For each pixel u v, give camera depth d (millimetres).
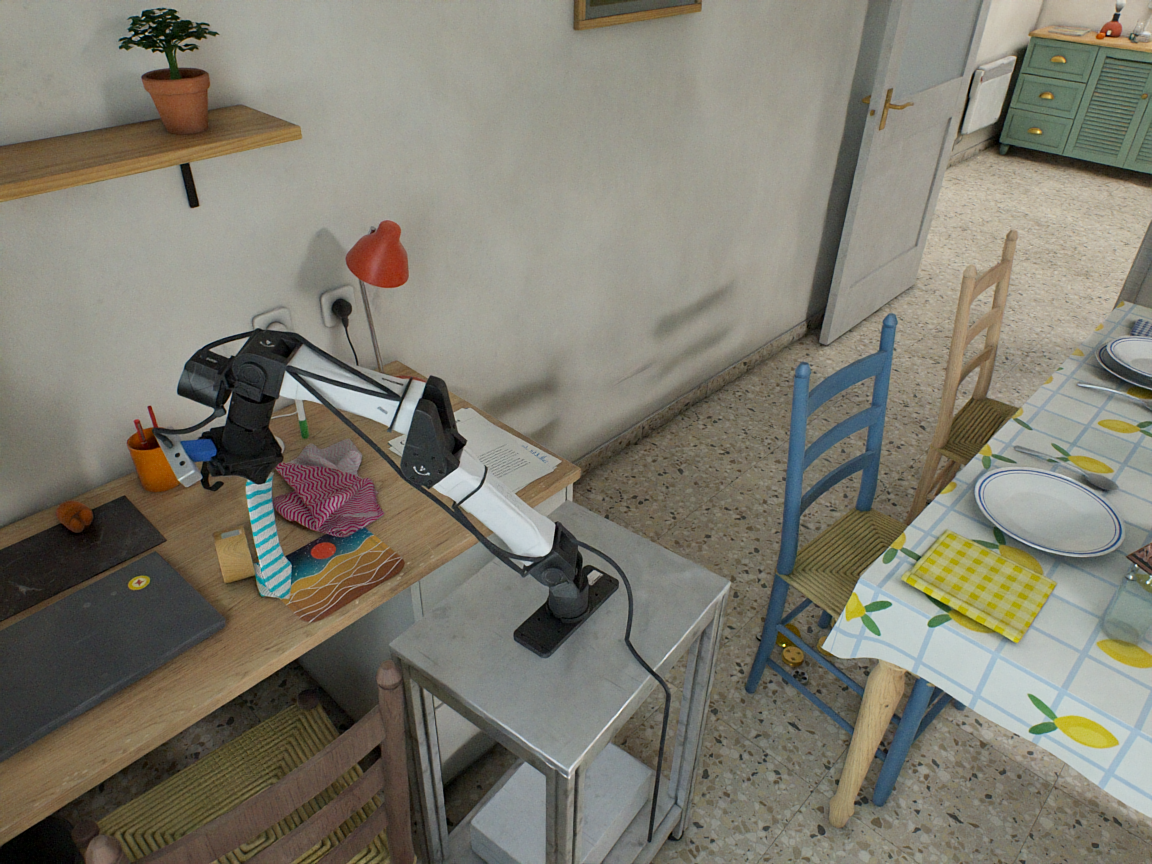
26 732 1134
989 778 1964
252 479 1266
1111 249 4727
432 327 2102
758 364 3554
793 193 3192
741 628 2331
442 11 1755
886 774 1831
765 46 2664
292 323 1797
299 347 1114
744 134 2781
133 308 1535
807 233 3416
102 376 1544
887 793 1862
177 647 1262
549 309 2409
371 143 1759
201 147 1311
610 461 2960
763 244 3183
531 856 1532
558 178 2216
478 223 2073
